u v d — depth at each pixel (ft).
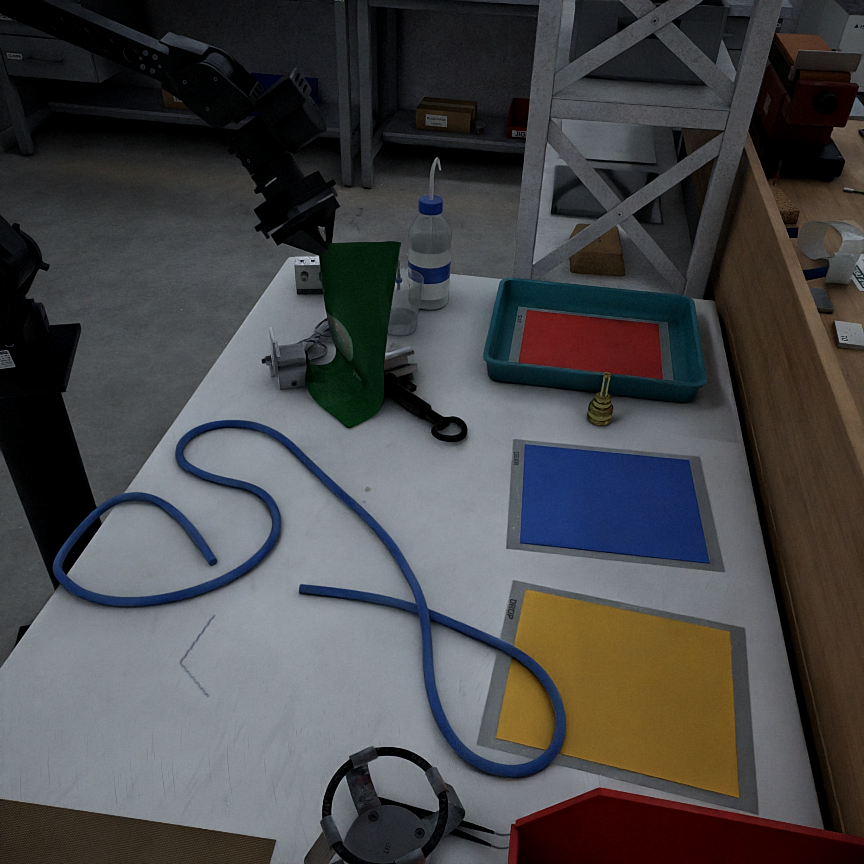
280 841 2.190
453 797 2.118
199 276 10.866
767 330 3.626
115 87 15.083
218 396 3.754
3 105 14.088
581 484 3.329
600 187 4.661
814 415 2.885
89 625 2.728
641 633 2.747
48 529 4.474
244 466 3.375
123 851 2.161
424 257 4.221
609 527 3.138
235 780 2.319
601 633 2.743
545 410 3.728
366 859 2.125
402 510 3.191
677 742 2.438
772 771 2.380
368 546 3.036
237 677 2.582
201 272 10.955
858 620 2.319
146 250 11.420
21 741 2.401
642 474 3.386
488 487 3.308
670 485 3.337
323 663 2.629
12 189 12.941
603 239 5.315
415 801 2.282
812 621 2.660
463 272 11.137
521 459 3.451
